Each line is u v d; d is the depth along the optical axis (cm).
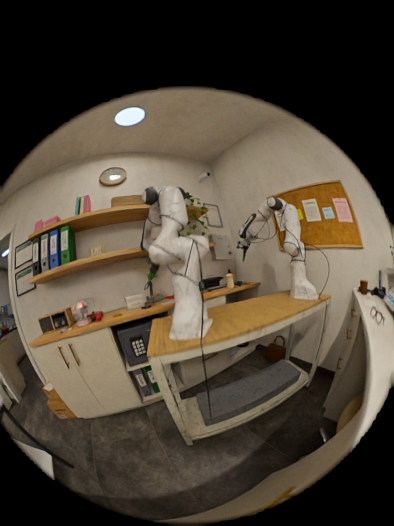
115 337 92.9
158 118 34.2
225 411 67.6
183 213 47.5
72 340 67.9
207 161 127.1
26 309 68.3
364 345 23.9
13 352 125.3
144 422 84.3
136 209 88.1
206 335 48.8
